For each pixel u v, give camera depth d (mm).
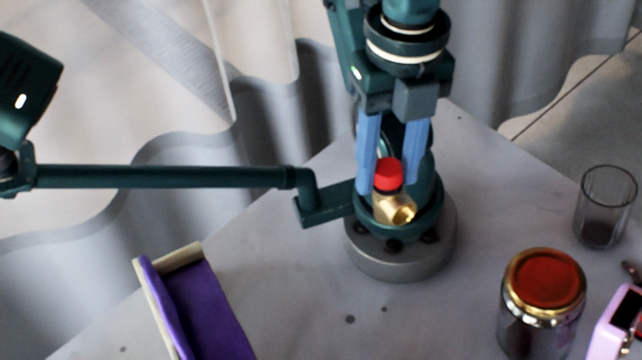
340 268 1051
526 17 1839
